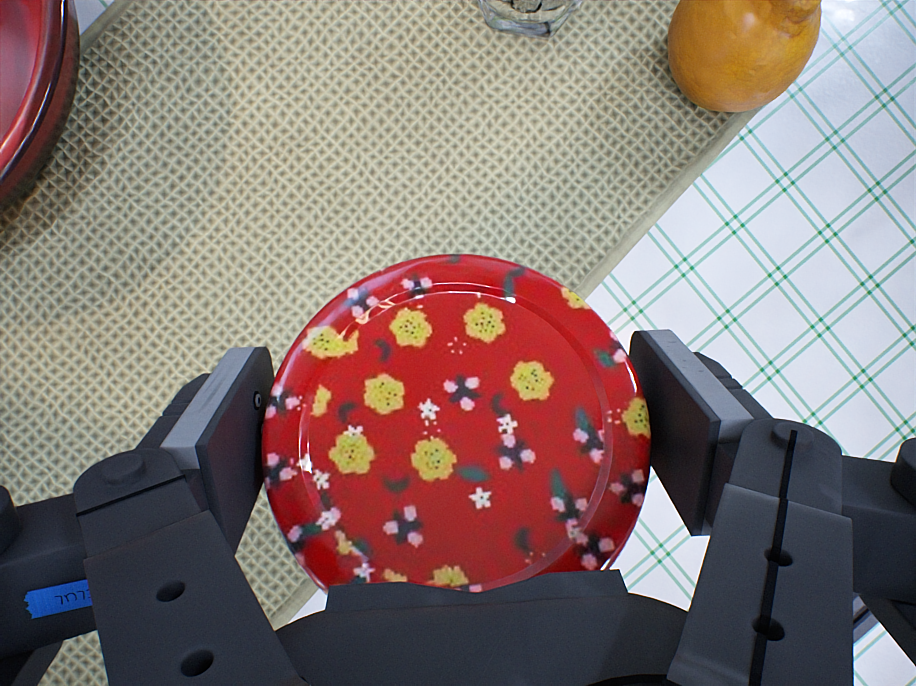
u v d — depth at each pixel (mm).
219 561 58
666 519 339
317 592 333
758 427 86
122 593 55
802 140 344
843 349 343
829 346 343
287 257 332
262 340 331
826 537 59
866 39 346
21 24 314
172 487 76
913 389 344
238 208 332
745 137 343
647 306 340
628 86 339
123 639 50
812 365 342
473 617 58
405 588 63
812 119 344
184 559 58
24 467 327
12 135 273
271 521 330
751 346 342
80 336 328
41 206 329
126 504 74
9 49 314
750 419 89
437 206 335
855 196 345
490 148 336
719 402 94
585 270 337
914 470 76
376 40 335
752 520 61
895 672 342
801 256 343
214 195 331
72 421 328
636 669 53
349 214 333
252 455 108
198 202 331
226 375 106
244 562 329
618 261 337
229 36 333
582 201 337
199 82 332
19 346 327
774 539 58
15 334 327
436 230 335
